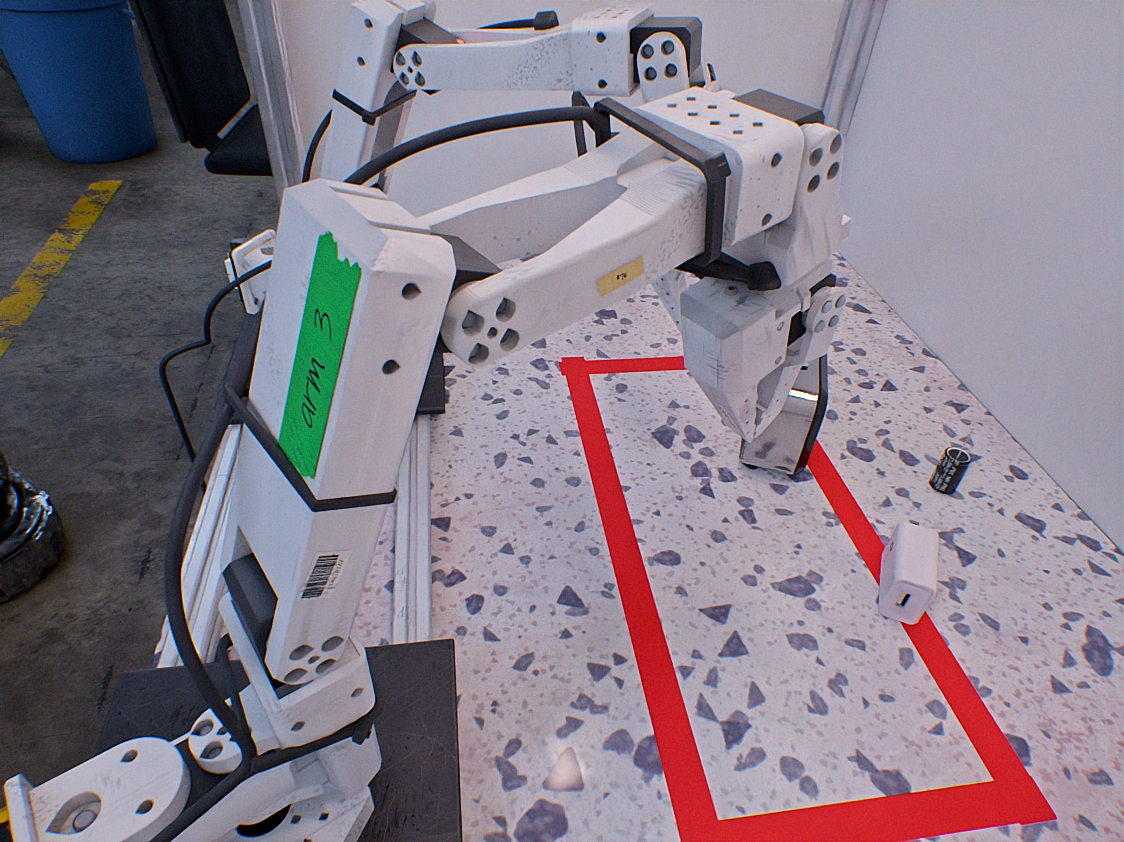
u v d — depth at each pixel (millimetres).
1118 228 473
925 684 399
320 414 182
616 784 347
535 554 453
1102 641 427
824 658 407
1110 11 470
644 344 644
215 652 386
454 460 514
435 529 464
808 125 244
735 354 297
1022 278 554
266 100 671
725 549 465
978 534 489
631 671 394
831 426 570
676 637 412
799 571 455
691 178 220
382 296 165
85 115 2676
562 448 531
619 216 213
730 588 441
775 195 236
